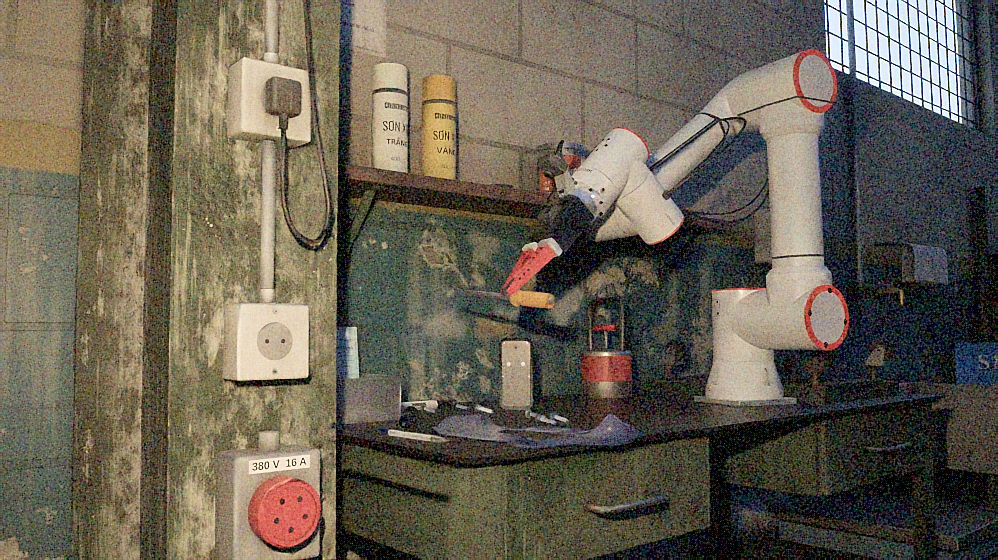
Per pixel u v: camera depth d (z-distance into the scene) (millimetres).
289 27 960
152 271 1222
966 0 3771
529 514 968
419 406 1449
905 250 2917
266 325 876
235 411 895
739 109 1522
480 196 1510
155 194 1225
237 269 905
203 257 880
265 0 918
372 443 1040
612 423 1047
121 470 1220
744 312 1506
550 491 992
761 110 1474
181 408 857
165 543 843
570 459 1017
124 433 1226
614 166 1266
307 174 966
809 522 2026
